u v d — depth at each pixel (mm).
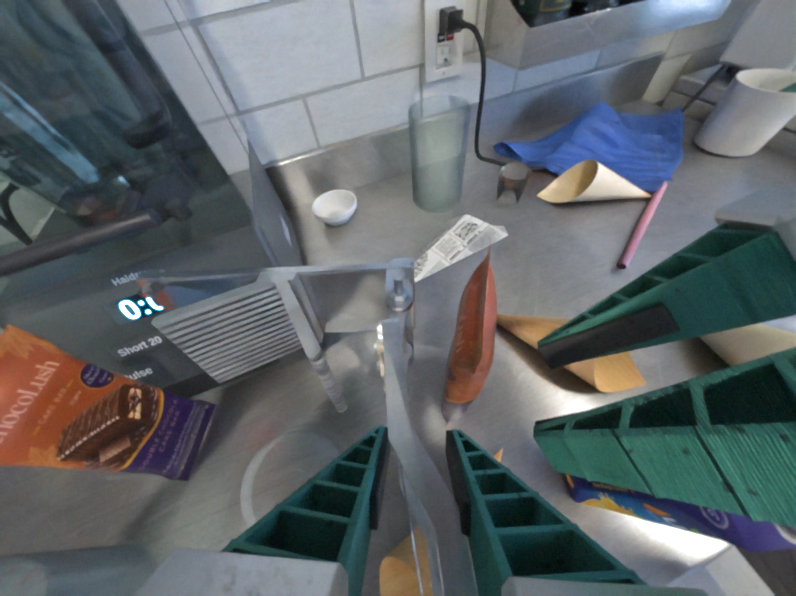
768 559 787
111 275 227
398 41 414
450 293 381
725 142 480
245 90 391
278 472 276
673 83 676
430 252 389
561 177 475
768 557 790
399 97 474
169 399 256
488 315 153
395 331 99
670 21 435
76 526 266
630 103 644
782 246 55
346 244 461
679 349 305
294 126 448
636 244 382
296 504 55
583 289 363
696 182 461
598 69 559
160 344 254
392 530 241
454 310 365
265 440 295
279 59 380
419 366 325
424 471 68
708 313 64
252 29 349
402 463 69
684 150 516
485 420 284
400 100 478
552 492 244
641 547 218
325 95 432
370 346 347
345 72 419
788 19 480
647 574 208
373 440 85
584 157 516
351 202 496
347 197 500
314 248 464
